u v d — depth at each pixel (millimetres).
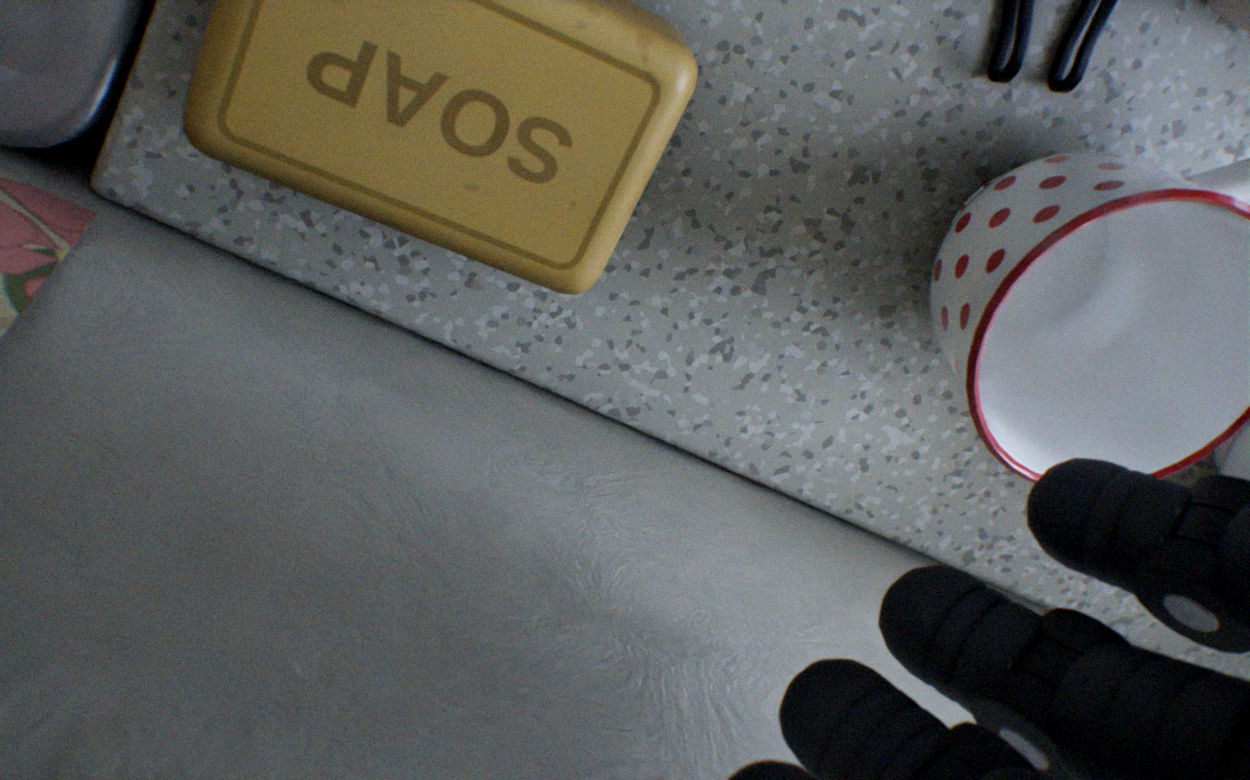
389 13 200
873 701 175
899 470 299
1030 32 236
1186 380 246
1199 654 343
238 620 170
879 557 305
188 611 166
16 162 243
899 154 256
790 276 268
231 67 202
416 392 251
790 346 278
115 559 167
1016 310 269
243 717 156
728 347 276
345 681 171
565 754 182
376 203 217
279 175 213
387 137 211
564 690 195
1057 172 229
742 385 282
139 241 243
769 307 272
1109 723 166
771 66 244
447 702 178
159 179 243
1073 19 244
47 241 218
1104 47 249
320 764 156
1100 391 259
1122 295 264
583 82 209
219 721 153
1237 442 284
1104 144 260
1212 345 243
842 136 253
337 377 239
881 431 292
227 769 148
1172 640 339
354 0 199
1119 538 189
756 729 214
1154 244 256
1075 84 243
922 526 309
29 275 207
